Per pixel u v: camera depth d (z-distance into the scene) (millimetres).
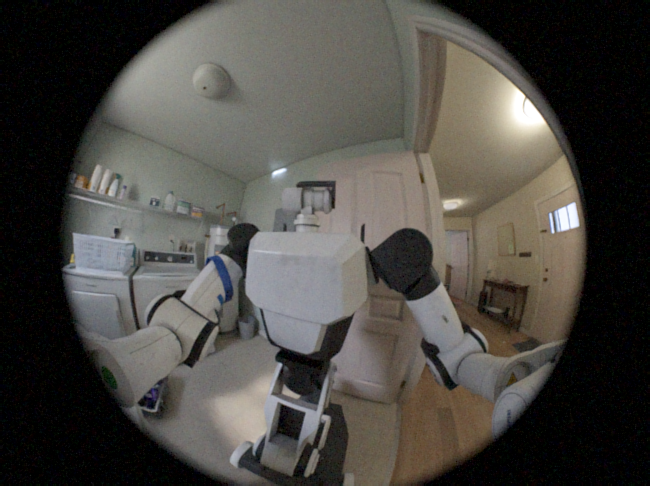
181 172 1101
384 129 938
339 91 641
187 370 526
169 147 850
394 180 796
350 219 911
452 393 405
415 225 708
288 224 1418
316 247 211
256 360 994
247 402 495
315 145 1261
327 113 853
